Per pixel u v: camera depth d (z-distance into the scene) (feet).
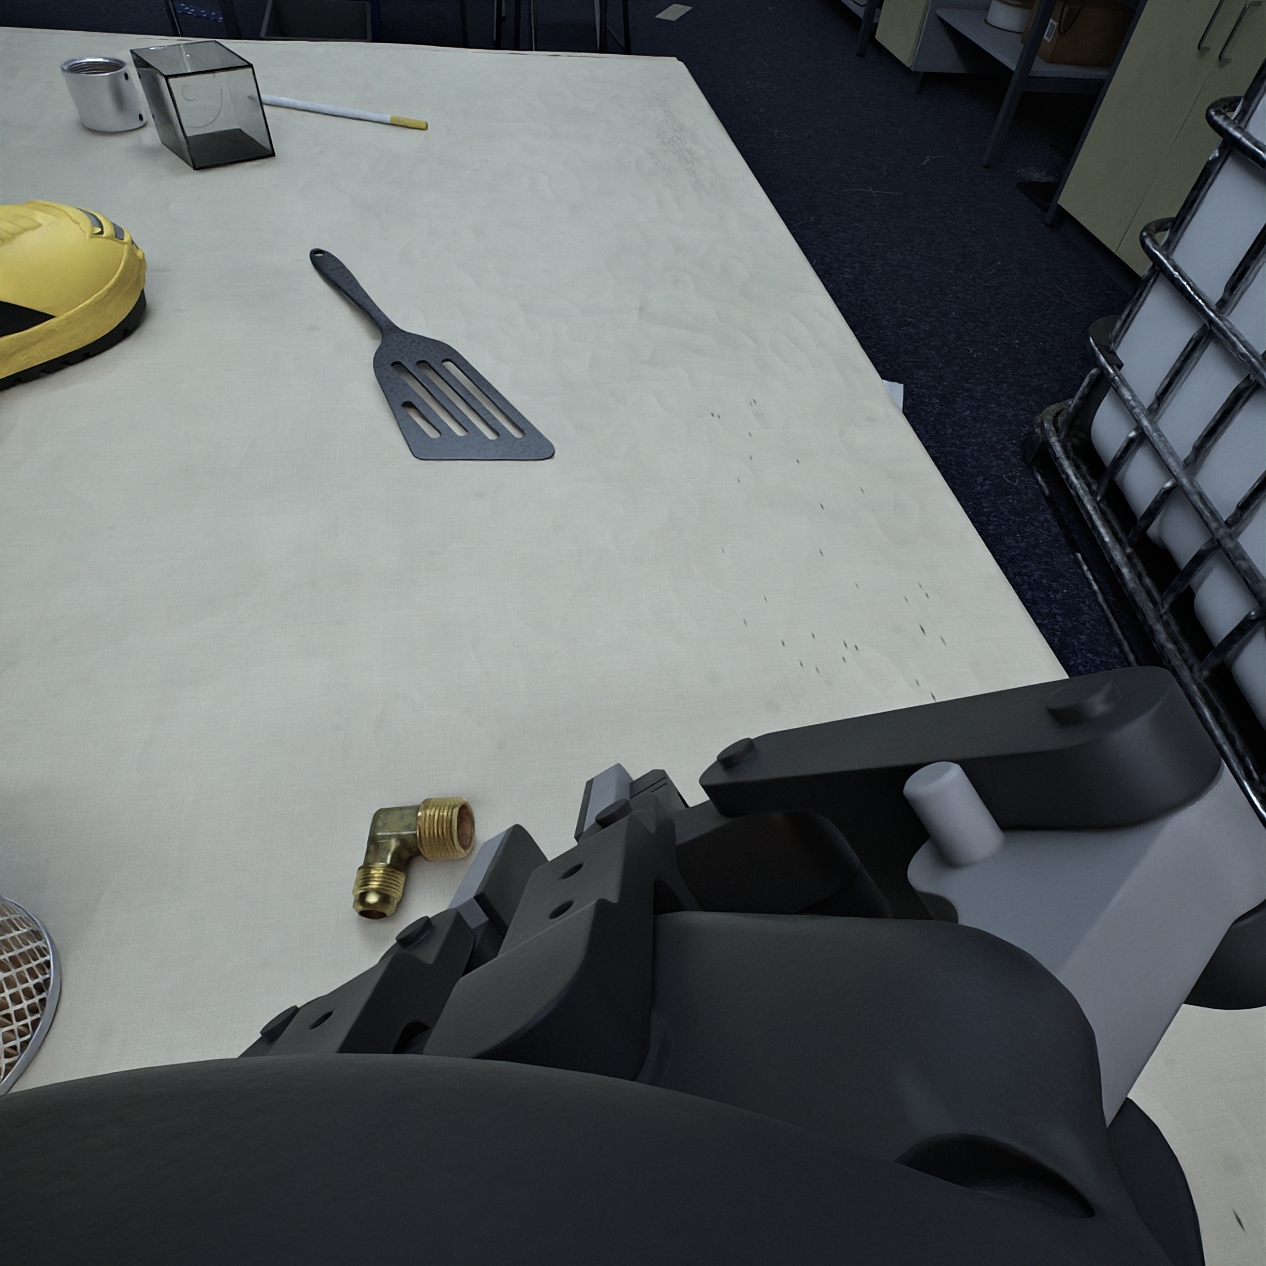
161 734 1.263
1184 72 7.435
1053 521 6.071
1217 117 4.553
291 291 2.111
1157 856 0.185
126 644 1.366
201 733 1.270
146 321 1.972
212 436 1.722
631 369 2.009
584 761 1.293
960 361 7.420
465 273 2.243
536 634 1.451
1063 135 11.561
